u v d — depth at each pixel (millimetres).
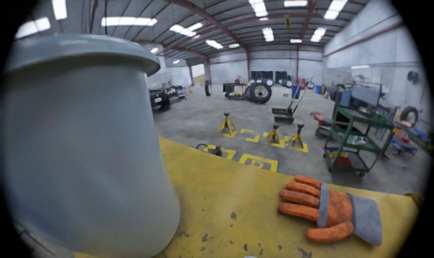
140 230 79
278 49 14355
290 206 156
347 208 100
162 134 2788
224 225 166
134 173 79
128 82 69
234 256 114
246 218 173
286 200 187
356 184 725
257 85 4557
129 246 67
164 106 5493
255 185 239
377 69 2140
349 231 67
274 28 9224
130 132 76
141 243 80
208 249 128
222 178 273
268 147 1842
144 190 90
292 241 112
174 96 5313
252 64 18261
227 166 310
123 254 62
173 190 174
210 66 22923
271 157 1604
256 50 16410
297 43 11885
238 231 152
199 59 23388
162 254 116
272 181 240
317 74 12725
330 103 4459
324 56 10076
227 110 4081
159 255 113
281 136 2102
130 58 65
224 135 2403
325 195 142
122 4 3200
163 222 117
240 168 297
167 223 126
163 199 124
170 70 21397
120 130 65
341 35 4922
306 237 108
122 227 61
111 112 56
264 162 1535
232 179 266
